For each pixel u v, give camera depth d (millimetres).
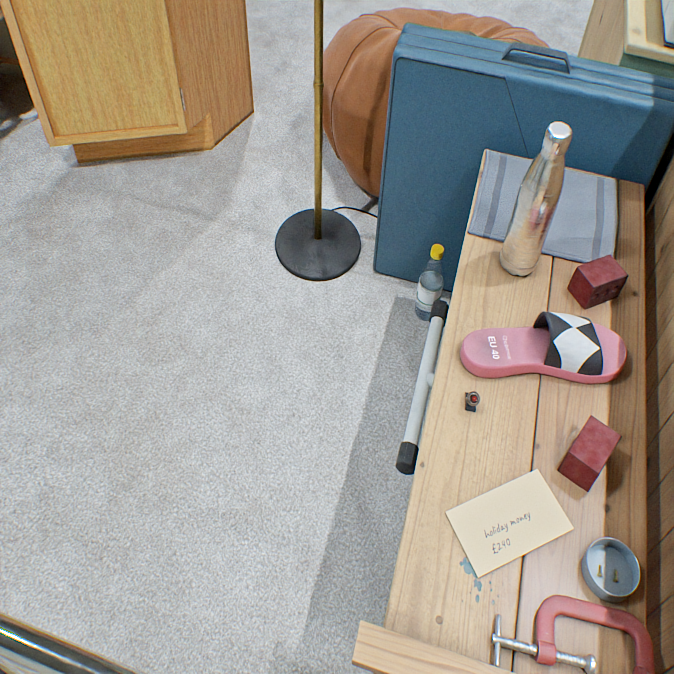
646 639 814
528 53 1335
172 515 1393
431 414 1006
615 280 1103
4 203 1925
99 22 1668
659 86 1290
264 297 1742
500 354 1038
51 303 1715
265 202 1953
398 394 1575
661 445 1048
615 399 1029
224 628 1268
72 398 1553
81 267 1788
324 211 1912
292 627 1271
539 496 930
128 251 1826
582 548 893
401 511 1407
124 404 1546
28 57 1694
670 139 1360
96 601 1292
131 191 1965
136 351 1633
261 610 1288
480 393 1030
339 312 1717
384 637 804
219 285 1762
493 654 814
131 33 1705
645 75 1299
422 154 1477
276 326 1686
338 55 1819
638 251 1213
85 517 1388
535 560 882
